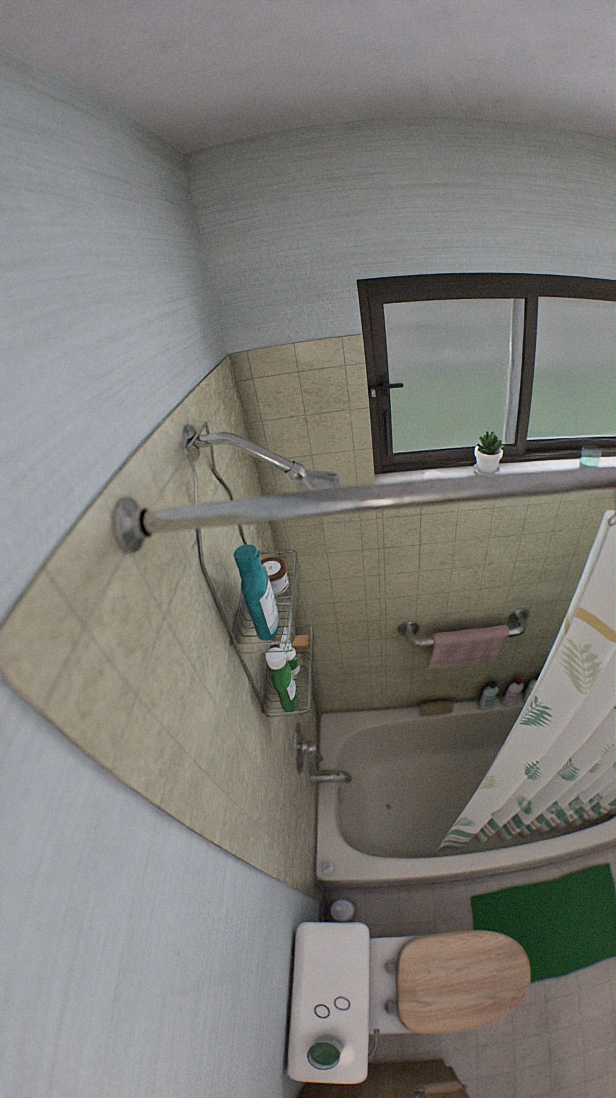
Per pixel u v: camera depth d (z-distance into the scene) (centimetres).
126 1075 16.1
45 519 28.6
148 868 33.5
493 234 64.6
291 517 37.1
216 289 76.3
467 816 102.9
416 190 61.0
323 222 66.8
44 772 24.0
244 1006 44.6
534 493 33.6
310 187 62.3
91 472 35.2
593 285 73.3
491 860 113.3
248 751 71.1
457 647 129.6
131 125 37.5
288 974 73.5
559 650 53.8
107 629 34.4
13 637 23.1
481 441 98.1
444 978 81.4
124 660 36.5
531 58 24.4
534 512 105.6
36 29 12.7
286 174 60.8
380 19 20.9
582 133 46.0
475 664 151.7
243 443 57.5
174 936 33.7
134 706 36.9
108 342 38.2
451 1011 71.4
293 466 59.4
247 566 64.1
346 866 123.0
